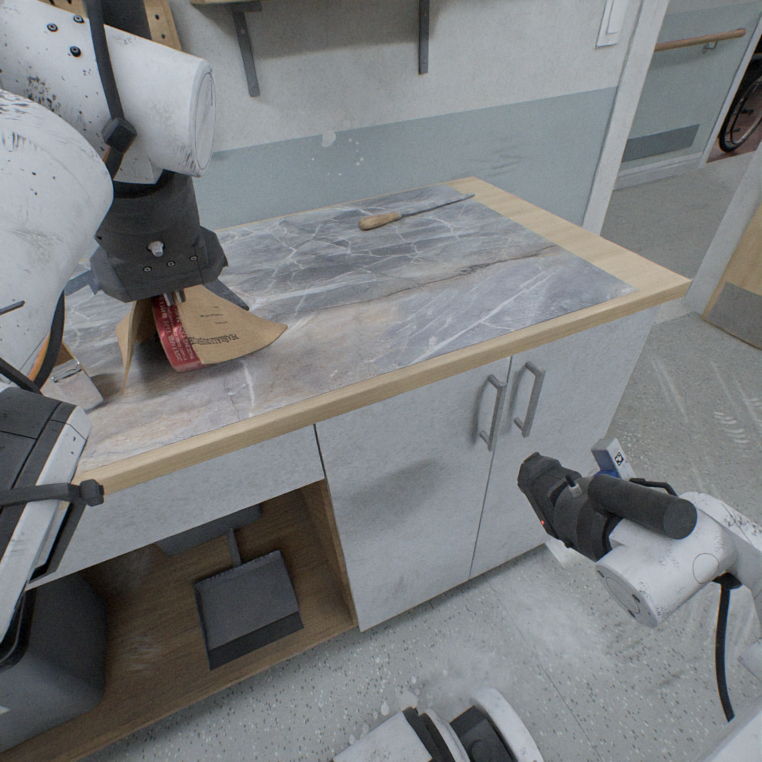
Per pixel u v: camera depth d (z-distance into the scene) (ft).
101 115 0.808
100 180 0.722
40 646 2.820
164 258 1.202
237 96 2.915
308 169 3.373
